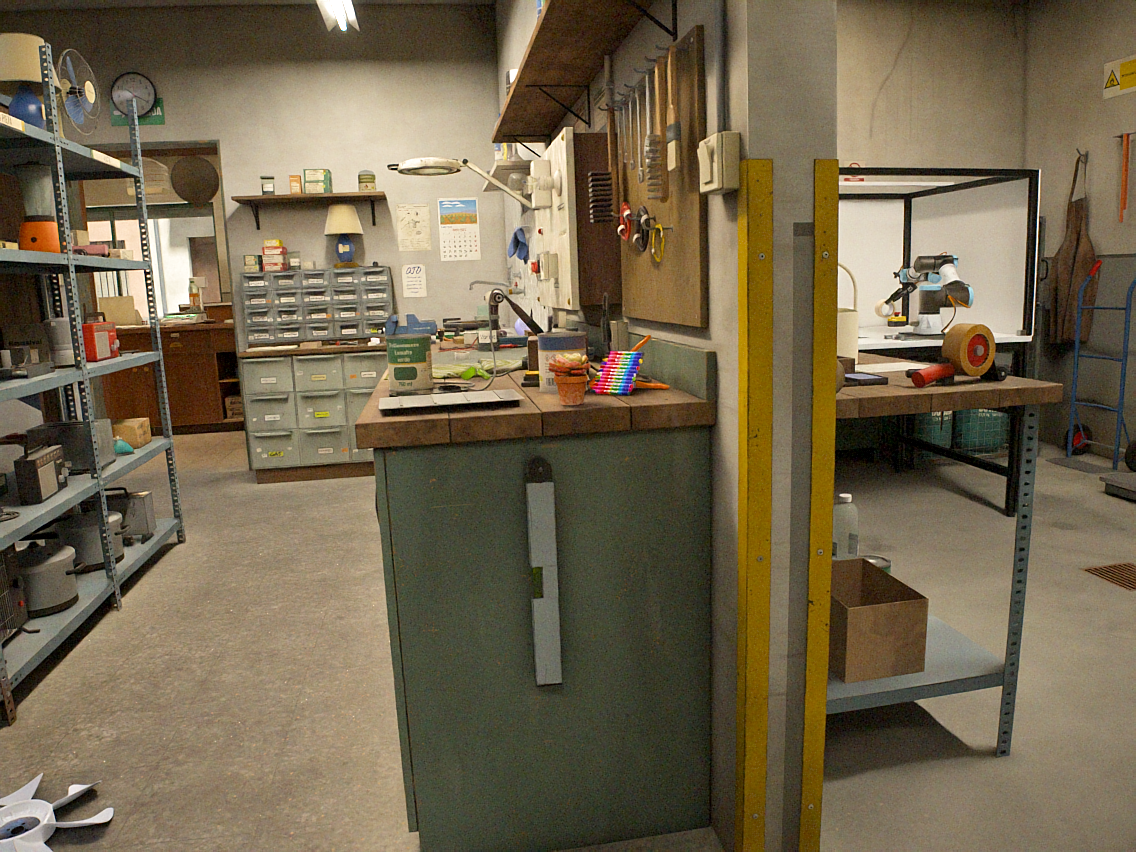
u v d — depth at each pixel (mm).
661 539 1459
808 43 1182
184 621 2707
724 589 1434
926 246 4051
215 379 6440
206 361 6404
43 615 2468
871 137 4796
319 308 4725
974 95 4868
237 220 4805
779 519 1307
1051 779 1665
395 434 1323
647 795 1548
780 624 1341
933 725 1907
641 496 1438
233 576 3140
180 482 4800
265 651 2462
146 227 3343
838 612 1726
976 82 4856
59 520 2907
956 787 1664
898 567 2967
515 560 1417
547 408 1391
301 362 4580
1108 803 1570
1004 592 2682
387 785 1765
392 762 1853
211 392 6451
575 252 2000
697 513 1463
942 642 1880
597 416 1378
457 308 5129
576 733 1497
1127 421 4349
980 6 4776
